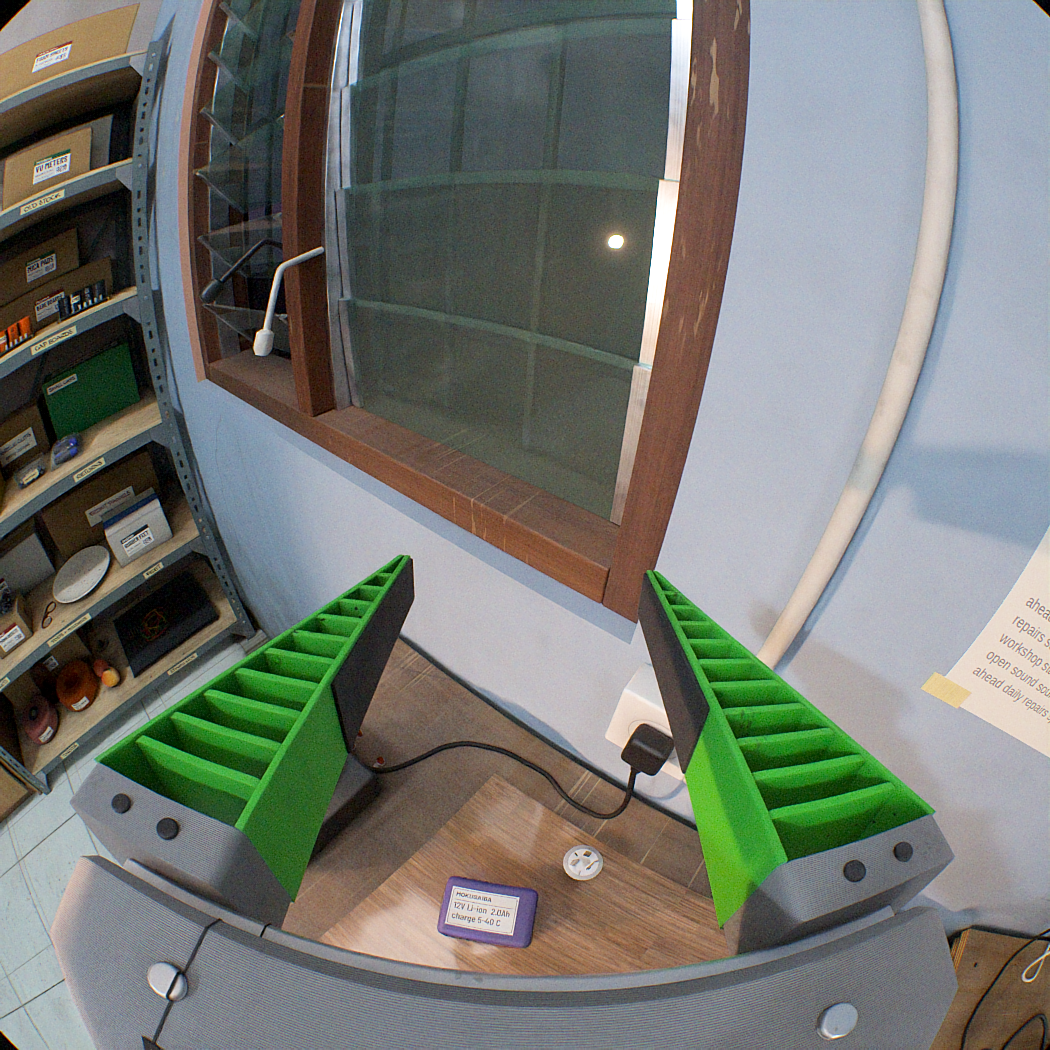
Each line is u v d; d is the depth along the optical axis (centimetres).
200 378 85.8
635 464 34.1
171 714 7.2
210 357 82.2
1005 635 18.0
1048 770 15.9
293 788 7.1
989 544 17.6
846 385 20.4
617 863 43.1
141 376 119.3
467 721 57.4
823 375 21.0
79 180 43.8
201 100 44.5
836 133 13.2
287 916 33.4
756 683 10.0
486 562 47.0
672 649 12.3
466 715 58.1
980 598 19.0
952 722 22.6
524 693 55.2
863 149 12.9
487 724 57.3
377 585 14.7
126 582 105.2
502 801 48.9
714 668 10.9
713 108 17.6
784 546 27.2
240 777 6.2
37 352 58.0
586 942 35.4
